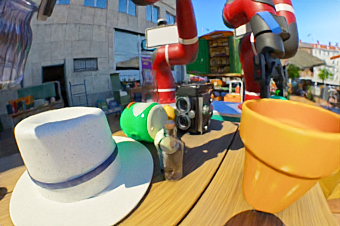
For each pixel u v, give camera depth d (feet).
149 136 0.807
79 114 0.599
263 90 0.648
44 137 0.284
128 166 0.665
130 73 21.353
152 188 0.506
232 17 0.886
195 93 0.957
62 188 0.305
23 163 0.423
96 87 16.048
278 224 0.176
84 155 0.415
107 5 14.060
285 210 0.214
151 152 0.830
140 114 0.809
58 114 0.544
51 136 0.305
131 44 20.703
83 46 13.239
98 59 15.527
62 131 0.344
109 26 15.565
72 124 0.392
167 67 2.401
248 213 0.289
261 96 0.671
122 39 19.020
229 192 0.429
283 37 0.569
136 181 0.538
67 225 0.202
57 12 8.334
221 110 1.776
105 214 0.320
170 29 2.290
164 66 2.317
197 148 0.847
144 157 0.748
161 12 23.651
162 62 2.217
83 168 0.397
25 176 0.324
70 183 0.333
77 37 12.148
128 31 19.118
